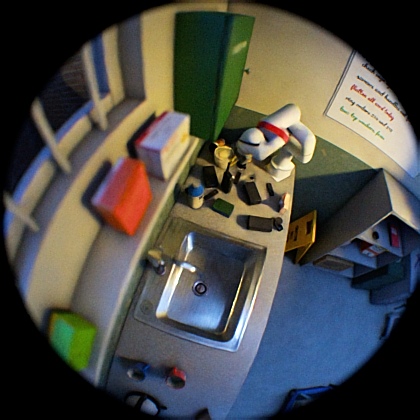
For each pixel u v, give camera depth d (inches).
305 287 68.58
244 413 40.57
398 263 50.08
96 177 13.35
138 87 14.54
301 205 61.80
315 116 34.10
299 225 62.29
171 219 37.56
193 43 13.78
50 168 10.26
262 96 34.99
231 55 15.55
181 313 35.66
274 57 26.07
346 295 67.32
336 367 50.15
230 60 16.11
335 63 21.55
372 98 23.01
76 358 8.11
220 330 34.73
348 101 27.00
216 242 38.18
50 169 10.30
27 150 68.89
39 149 80.03
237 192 42.07
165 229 36.63
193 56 15.27
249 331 29.37
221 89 18.43
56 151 8.97
